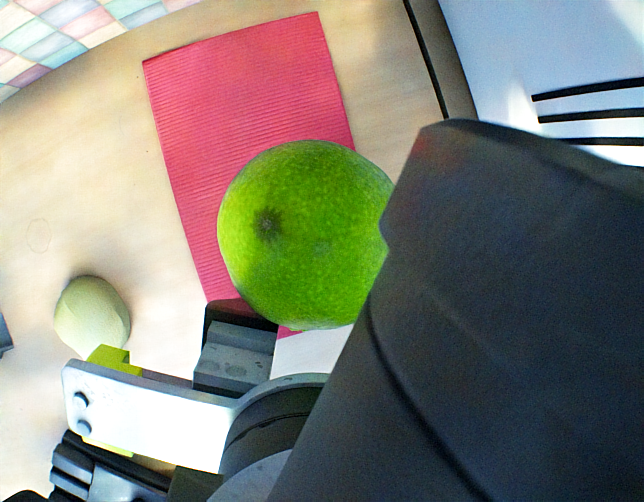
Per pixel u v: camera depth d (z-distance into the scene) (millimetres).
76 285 274
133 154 287
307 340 336
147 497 295
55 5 174
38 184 278
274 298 110
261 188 99
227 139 293
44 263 291
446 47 304
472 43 264
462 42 276
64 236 290
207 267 309
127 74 274
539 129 233
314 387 119
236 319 152
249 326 153
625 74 146
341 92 301
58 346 306
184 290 314
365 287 114
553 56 191
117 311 290
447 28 301
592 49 160
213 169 296
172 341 320
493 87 264
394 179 320
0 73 210
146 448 126
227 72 282
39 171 276
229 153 295
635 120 153
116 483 289
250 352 146
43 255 290
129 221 297
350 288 111
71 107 271
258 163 107
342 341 340
